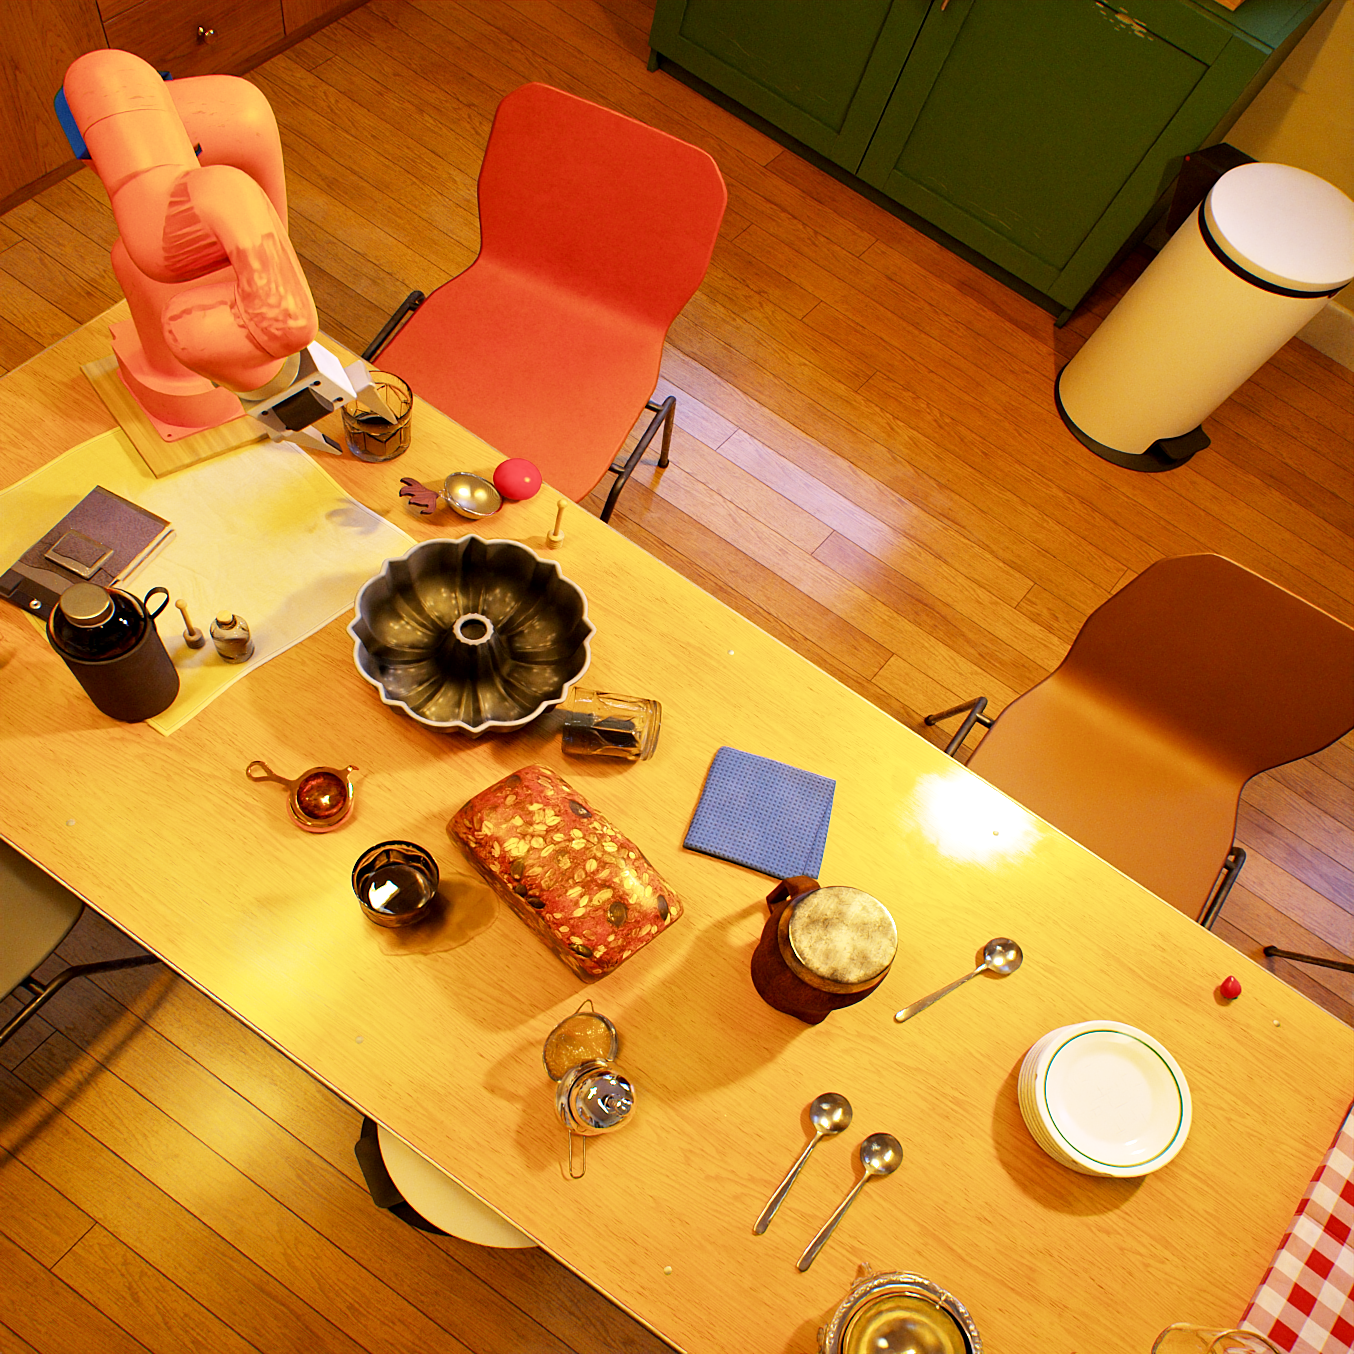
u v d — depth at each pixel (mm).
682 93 2934
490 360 1995
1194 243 2251
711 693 1502
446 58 2853
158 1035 1902
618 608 1528
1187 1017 1433
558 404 1981
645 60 2959
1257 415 2818
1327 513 2733
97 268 2459
